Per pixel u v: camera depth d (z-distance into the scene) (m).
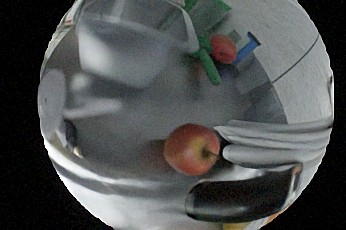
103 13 0.211
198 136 0.117
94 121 0.117
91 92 0.130
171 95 0.209
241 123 0.196
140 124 0.153
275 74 0.362
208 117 0.234
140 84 0.184
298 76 0.274
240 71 0.475
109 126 0.127
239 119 0.297
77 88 0.117
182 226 0.093
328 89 0.128
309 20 0.124
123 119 0.143
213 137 0.127
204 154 0.122
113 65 0.170
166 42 0.287
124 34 0.218
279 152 0.097
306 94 0.239
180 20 0.439
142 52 0.222
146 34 0.260
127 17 0.234
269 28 0.391
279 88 0.341
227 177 0.183
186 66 0.279
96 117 0.121
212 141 0.124
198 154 0.110
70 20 0.287
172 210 0.108
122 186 0.097
